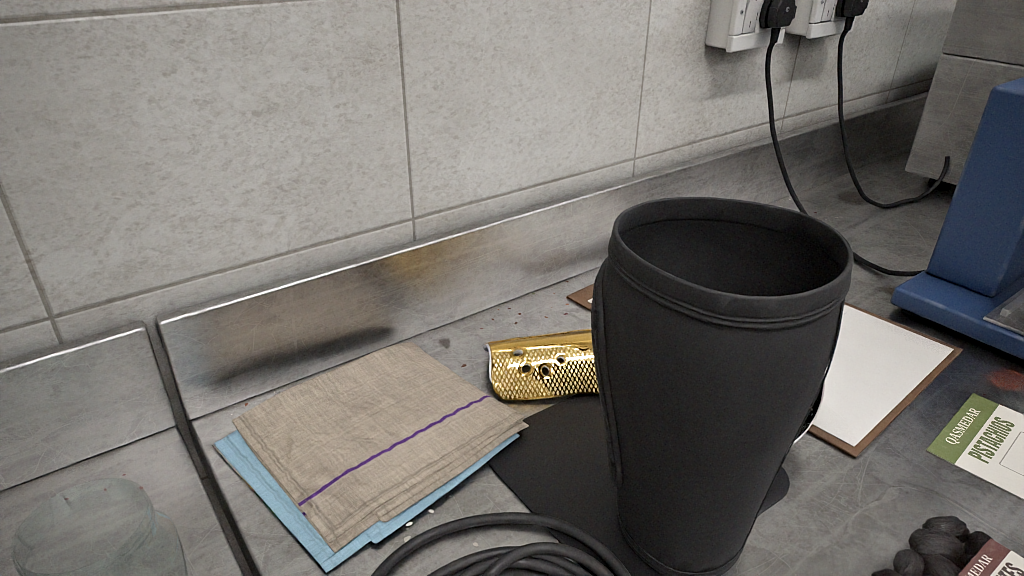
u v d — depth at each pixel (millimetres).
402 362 613
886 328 682
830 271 373
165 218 499
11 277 454
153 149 475
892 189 1032
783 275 412
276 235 558
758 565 440
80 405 501
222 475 508
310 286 577
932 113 986
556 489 494
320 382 577
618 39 696
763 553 448
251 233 544
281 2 486
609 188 760
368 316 628
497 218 685
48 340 485
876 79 1055
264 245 555
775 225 397
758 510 411
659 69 751
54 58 419
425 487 484
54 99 428
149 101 461
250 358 571
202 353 543
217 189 513
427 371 603
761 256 415
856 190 1027
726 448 343
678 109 798
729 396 322
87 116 443
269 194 540
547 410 572
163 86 462
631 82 733
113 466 516
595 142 737
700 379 323
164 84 462
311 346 603
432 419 545
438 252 646
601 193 752
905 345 655
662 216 407
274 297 561
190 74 469
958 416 567
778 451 363
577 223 748
